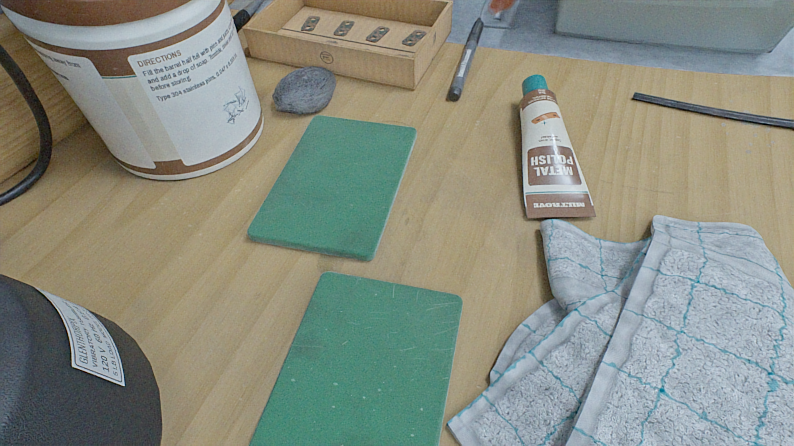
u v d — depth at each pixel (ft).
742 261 0.987
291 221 1.218
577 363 0.880
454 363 0.989
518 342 0.973
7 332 0.700
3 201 1.327
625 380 0.828
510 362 0.947
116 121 1.220
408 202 1.284
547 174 1.267
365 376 0.949
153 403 0.879
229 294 1.121
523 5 1.934
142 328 1.076
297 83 1.527
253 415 0.941
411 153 1.409
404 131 1.428
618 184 1.291
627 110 1.486
